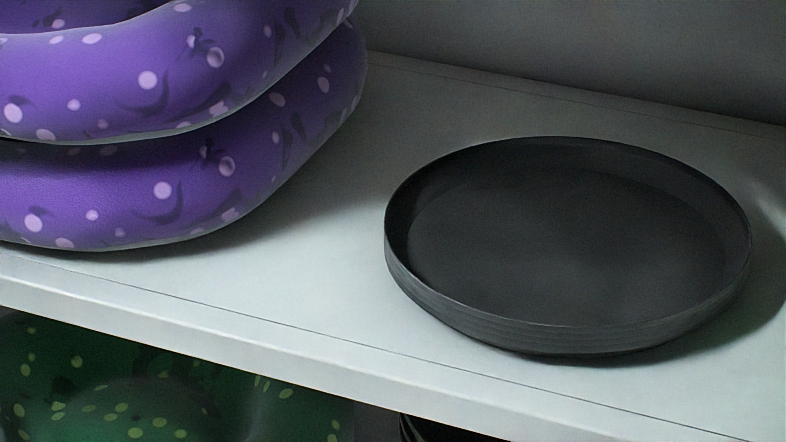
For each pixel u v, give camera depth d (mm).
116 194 1013
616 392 922
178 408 1365
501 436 922
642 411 906
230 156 1039
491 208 1071
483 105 1234
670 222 1054
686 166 1084
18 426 1338
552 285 990
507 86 1262
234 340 972
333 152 1170
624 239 1036
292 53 1057
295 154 1094
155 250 1056
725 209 1050
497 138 1188
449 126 1205
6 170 1039
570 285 990
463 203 1076
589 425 895
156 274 1031
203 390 1403
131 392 1380
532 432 911
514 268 1007
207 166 1028
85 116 976
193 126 1009
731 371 938
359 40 1193
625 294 981
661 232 1043
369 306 998
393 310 995
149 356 1432
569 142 1121
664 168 1096
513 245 1030
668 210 1067
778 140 1184
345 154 1168
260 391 1354
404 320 985
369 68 1291
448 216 1062
